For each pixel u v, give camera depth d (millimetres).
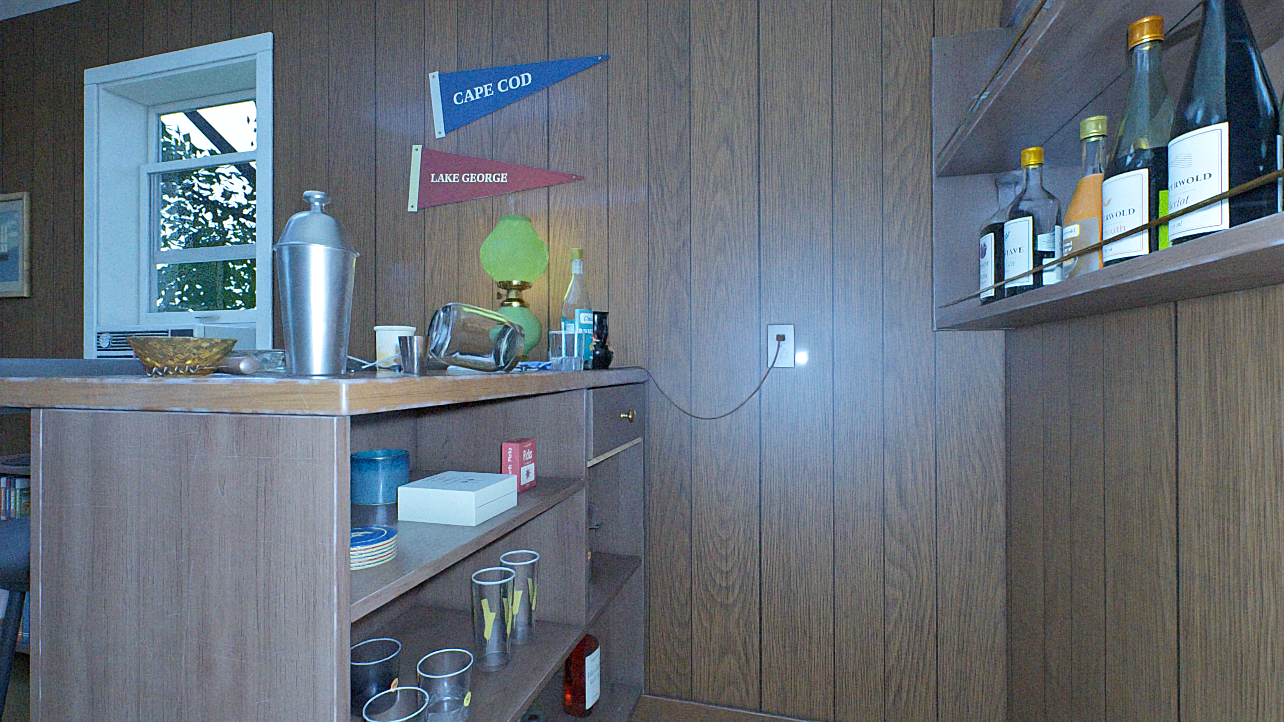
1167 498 771
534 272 1549
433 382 659
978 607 1386
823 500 1483
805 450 1496
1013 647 1325
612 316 1642
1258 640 619
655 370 1606
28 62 2323
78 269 2239
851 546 1464
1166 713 774
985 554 1382
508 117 1734
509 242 1498
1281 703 590
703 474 1569
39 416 642
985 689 1381
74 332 2244
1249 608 631
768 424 1522
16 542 898
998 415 1375
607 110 1648
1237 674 649
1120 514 883
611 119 1645
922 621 1419
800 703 1497
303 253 657
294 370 668
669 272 1597
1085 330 988
